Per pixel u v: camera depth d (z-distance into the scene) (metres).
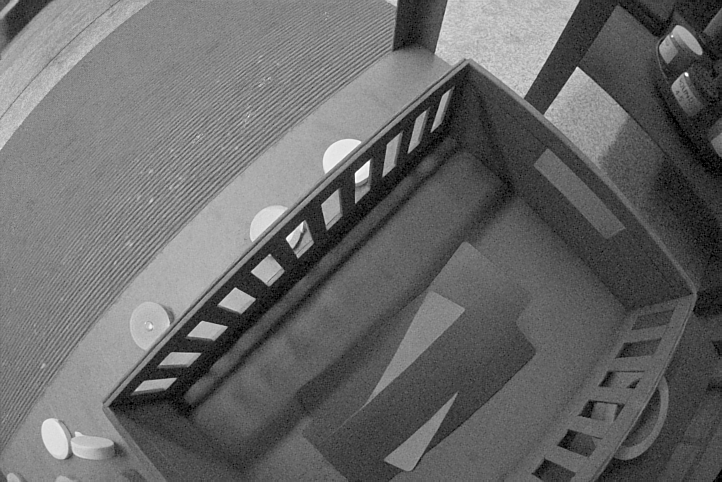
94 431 0.310
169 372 0.273
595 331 0.341
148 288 0.359
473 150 0.387
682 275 0.242
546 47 0.685
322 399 0.325
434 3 0.373
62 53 0.704
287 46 0.661
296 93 0.628
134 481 0.281
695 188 0.355
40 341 0.498
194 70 0.649
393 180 0.386
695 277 0.542
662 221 0.575
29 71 0.697
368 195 0.360
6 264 0.536
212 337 0.312
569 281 0.357
